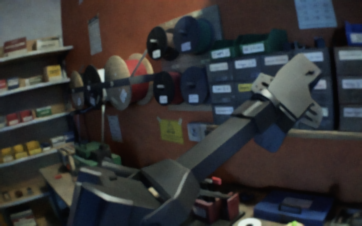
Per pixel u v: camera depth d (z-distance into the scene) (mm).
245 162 1067
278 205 795
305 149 845
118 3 1551
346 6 604
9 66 2091
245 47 767
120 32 1592
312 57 612
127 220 208
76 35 2174
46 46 2129
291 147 889
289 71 332
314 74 335
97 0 1763
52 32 2419
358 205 650
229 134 289
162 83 1180
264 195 963
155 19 1312
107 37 1732
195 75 1021
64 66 2508
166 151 1473
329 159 773
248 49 760
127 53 1574
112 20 1642
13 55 1825
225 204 824
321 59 593
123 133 1819
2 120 1927
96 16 1810
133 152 1768
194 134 1218
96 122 2157
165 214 221
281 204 751
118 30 1606
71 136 2356
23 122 1931
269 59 715
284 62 681
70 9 2218
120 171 542
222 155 278
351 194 702
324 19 689
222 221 822
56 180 1660
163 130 1452
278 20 824
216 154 275
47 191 2064
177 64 1217
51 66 2192
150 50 1187
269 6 835
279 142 398
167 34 1148
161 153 1515
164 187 245
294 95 313
